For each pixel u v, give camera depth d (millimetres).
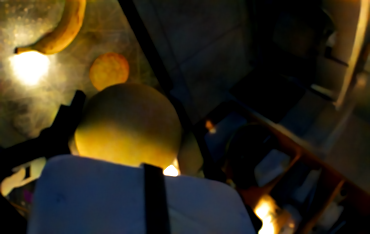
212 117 1833
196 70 1545
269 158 1524
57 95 369
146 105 135
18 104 319
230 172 1666
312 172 1323
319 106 1705
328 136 1480
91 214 57
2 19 234
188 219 76
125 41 409
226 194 100
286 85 1939
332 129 1508
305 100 1801
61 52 335
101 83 407
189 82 1563
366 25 808
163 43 1254
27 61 299
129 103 130
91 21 343
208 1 1287
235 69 1830
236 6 1457
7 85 290
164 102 148
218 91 1834
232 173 1706
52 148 81
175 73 1436
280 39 1464
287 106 2043
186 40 1350
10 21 245
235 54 1728
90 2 323
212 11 1351
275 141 1572
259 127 1739
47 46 288
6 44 258
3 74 276
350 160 1620
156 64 582
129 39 412
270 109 1824
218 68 1684
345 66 1517
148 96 140
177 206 78
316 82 2109
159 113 139
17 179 71
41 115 362
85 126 128
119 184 72
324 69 1901
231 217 88
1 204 53
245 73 1957
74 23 295
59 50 307
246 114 1784
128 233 59
